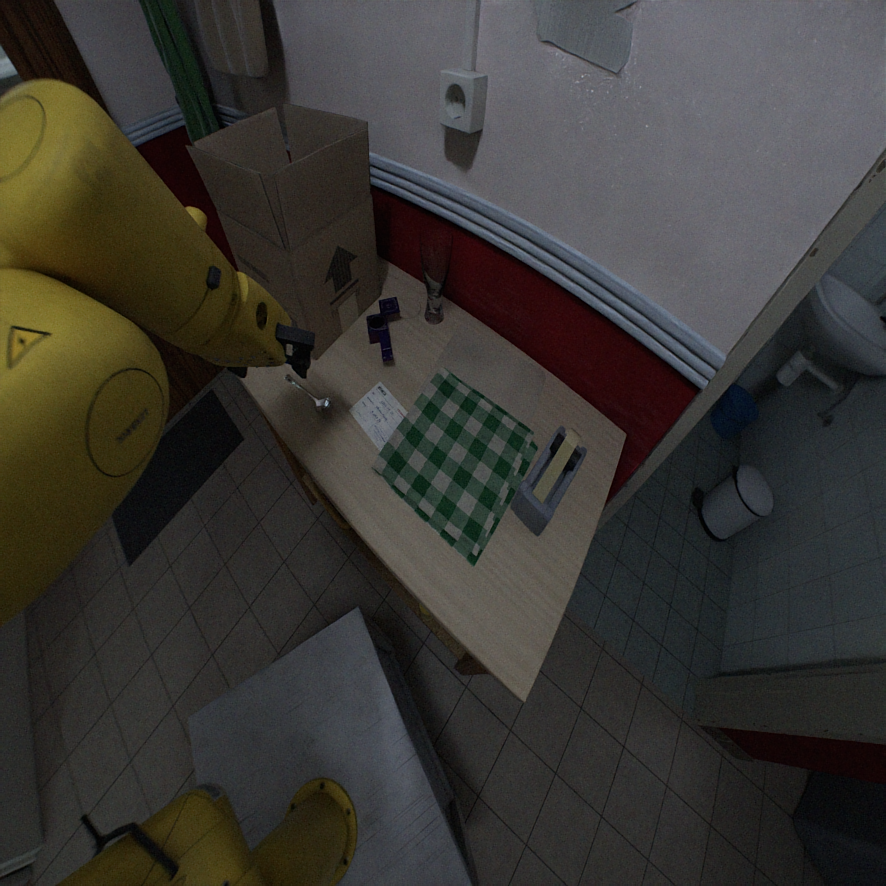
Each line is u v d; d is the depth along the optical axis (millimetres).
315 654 512
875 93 174
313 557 1167
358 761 440
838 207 222
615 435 536
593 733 921
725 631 1068
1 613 79
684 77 257
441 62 413
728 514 1151
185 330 195
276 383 551
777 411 1307
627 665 1023
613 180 362
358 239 539
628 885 715
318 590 1111
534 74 350
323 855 298
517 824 800
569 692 985
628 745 899
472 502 462
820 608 726
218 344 232
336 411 528
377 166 603
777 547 990
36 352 82
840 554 730
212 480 1277
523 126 398
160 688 886
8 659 785
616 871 734
